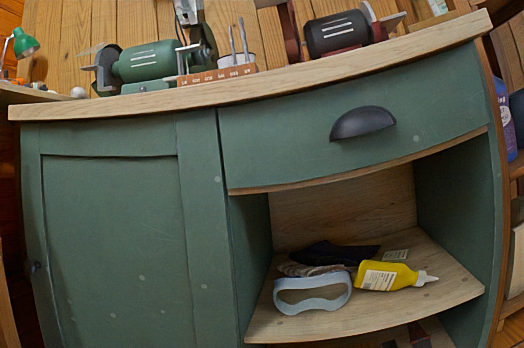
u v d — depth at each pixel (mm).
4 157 1109
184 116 467
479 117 270
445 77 319
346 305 303
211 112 452
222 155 434
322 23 640
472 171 294
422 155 306
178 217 407
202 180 413
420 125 313
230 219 386
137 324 334
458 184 334
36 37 1374
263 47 935
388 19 552
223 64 621
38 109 566
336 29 616
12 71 1322
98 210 460
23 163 555
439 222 383
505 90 371
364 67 364
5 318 343
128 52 835
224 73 522
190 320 314
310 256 508
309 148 372
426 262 321
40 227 477
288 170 371
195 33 790
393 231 530
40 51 1327
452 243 304
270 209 707
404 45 349
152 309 342
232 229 380
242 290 346
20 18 1464
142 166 466
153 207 429
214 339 279
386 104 348
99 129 518
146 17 1155
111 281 389
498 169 231
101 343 326
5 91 665
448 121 294
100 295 381
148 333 319
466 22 312
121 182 468
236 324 287
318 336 245
